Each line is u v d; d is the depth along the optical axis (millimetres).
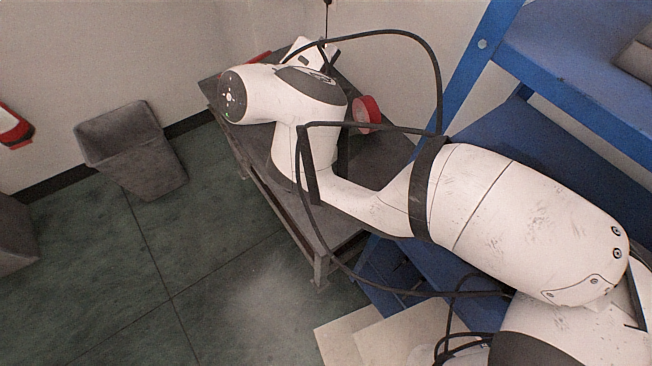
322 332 1562
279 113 389
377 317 1610
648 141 290
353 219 378
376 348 838
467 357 509
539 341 252
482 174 260
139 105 1660
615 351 237
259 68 407
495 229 245
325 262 1219
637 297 255
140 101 1648
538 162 663
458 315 812
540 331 260
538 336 258
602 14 393
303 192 405
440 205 273
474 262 274
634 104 309
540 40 358
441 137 307
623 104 308
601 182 643
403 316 884
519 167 264
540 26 373
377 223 348
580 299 229
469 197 257
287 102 383
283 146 416
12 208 1698
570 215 230
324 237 1009
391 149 1209
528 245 234
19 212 1735
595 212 234
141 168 1632
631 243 290
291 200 1074
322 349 1523
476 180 259
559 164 662
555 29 371
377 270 1209
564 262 224
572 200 239
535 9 392
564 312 261
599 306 249
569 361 235
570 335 248
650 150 292
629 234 584
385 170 1157
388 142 1227
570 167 660
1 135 1354
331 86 392
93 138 1634
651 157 294
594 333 244
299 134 383
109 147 1727
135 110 1666
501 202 246
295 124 394
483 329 778
